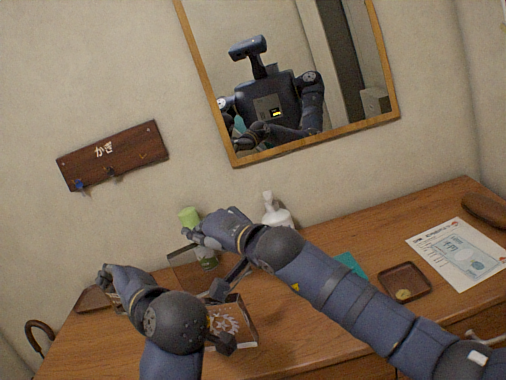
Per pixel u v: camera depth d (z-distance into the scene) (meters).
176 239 0.969
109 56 0.783
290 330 0.632
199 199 0.927
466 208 0.743
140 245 0.974
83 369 0.678
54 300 1.050
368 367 0.571
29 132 0.842
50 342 1.127
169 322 0.342
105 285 0.550
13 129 0.836
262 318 0.687
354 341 0.558
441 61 0.803
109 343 0.743
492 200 0.700
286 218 0.867
